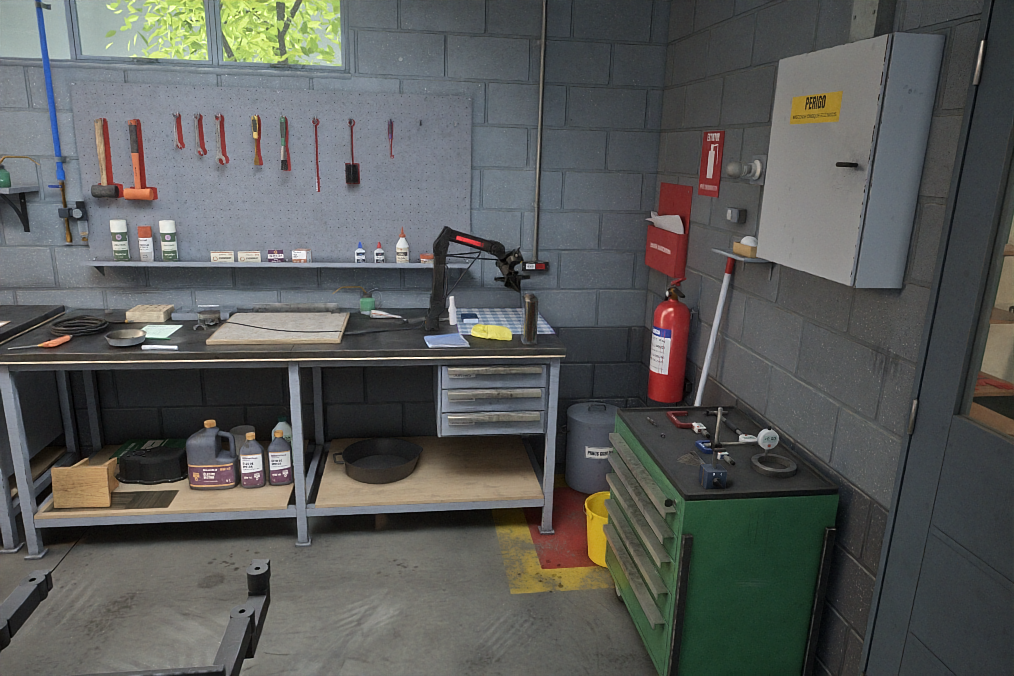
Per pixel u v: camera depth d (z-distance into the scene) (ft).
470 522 10.475
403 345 9.270
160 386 11.240
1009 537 4.756
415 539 9.976
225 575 9.013
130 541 9.710
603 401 12.384
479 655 7.722
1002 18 4.772
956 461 5.217
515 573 9.240
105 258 10.556
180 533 9.947
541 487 10.405
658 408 8.302
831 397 6.782
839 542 6.671
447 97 10.634
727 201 8.940
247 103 10.271
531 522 10.523
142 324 9.940
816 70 6.153
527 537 10.111
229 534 9.960
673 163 10.743
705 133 9.554
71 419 10.992
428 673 7.434
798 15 7.274
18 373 9.746
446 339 9.552
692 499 6.219
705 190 9.571
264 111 10.331
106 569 9.060
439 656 7.688
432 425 12.056
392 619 8.269
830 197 5.966
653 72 11.027
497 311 11.360
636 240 11.704
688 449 7.257
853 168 5.654
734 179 8.763
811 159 6.243
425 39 10.441
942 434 5.349
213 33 10.166
